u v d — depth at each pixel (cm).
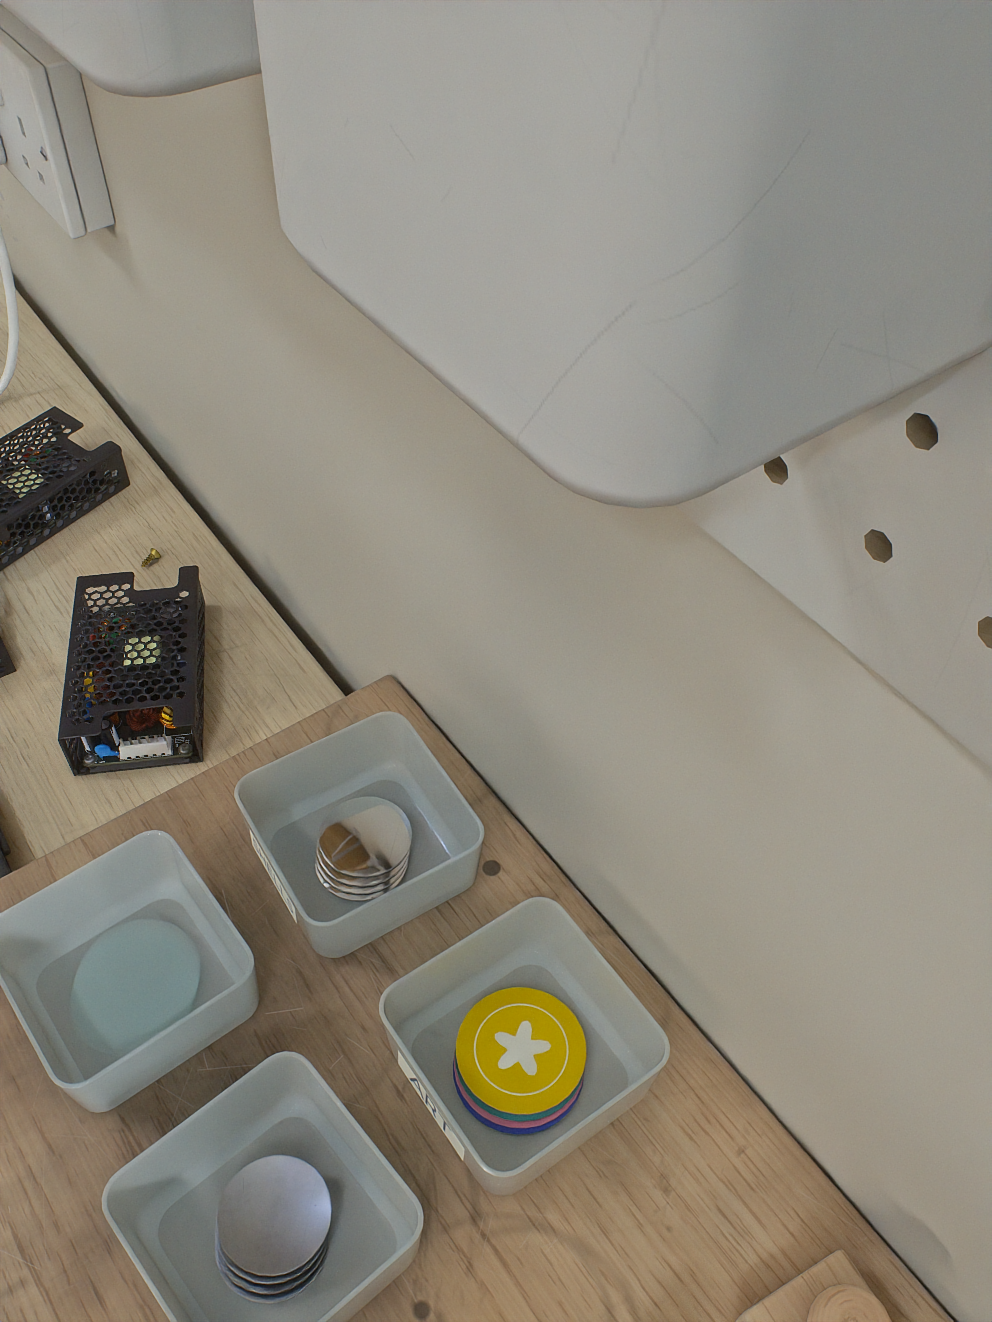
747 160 9.1
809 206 9.9
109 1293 35.1
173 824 46.6
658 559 30.4
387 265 13.0
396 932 43.7
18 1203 36.8
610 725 37.0
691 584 29.6
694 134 8.8
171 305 55.6
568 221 9.9
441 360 12.9
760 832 32.3
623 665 34.5
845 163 9.8
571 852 44.6
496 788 48.3
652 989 42.4
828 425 12.9
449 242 11.7
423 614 46.3
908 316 12.2
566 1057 39.9
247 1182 36.1
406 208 12.1
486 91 10.0
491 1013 40.9
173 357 59.3
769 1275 35.9
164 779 52.8
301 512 53.3
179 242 50.5
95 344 72.6
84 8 17.5
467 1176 37.8
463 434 36.4
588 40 8.7
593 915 44.3
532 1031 40.5
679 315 10.1
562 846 45.1
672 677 32.5
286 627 59.2
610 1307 35.3
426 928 43.8
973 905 25.9
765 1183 37.8
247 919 43.9
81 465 62.7
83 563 61.9
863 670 25.5
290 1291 34.8
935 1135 31.7
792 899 32.5
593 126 9.1
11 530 60.5
